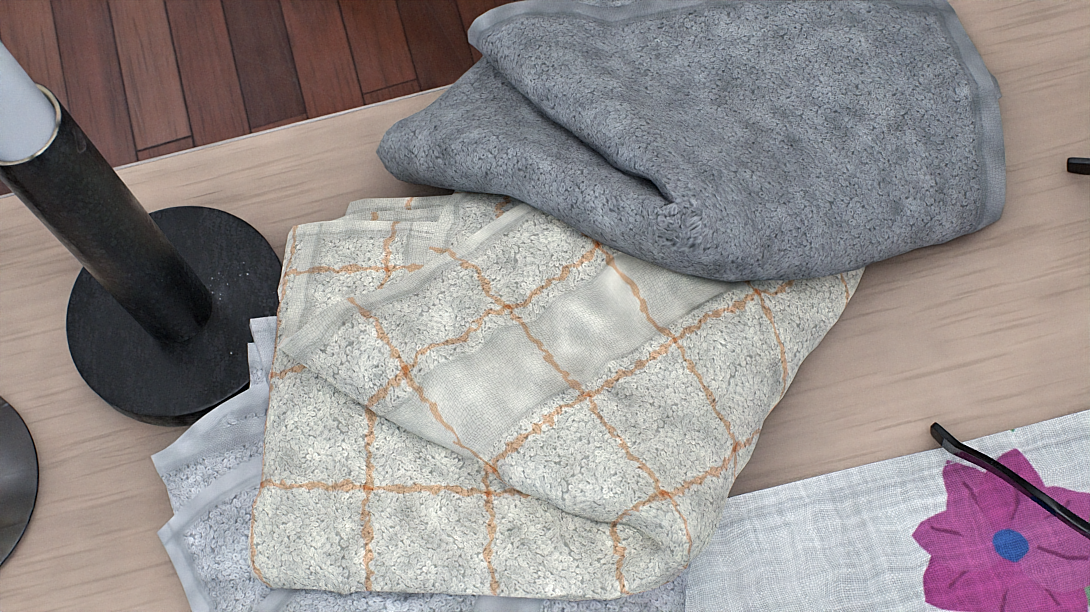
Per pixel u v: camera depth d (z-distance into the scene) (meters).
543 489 0.453
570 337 0.479
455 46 1.459
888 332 0.532
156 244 0.486
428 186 0.567
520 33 0.532
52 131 0.413
